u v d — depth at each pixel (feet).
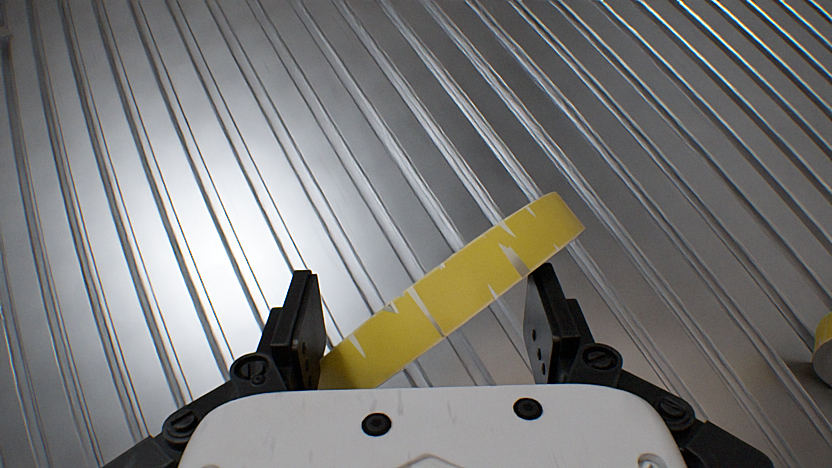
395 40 1.426
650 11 1.482
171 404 1.020
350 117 1.315
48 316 1.102
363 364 0.543
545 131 1.290
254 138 1.292
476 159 1.257
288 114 1.322
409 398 0.365
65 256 1.161
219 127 1.309
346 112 1.322
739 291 1.108
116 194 1.276
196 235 1.180
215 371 1.049
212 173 1.251
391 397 0.366
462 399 0.363
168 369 1.068
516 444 0.329
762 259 1.139
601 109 1.319
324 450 0.328
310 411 0.357
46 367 1.049
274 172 1.249
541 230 0.567
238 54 1.469
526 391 0.368
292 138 1.291
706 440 0.409
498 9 1.475
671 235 1.197
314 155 1.268
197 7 1.505
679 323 1.084
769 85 1.359
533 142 1.277
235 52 1.472
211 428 0.347
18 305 1.109
